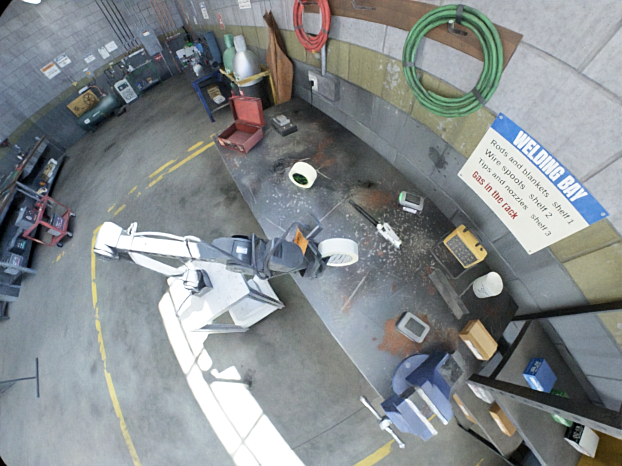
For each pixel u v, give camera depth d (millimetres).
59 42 1844
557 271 419
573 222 325
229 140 999
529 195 427
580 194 284
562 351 455
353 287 713
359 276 730
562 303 425
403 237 790
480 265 720
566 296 406
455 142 585
